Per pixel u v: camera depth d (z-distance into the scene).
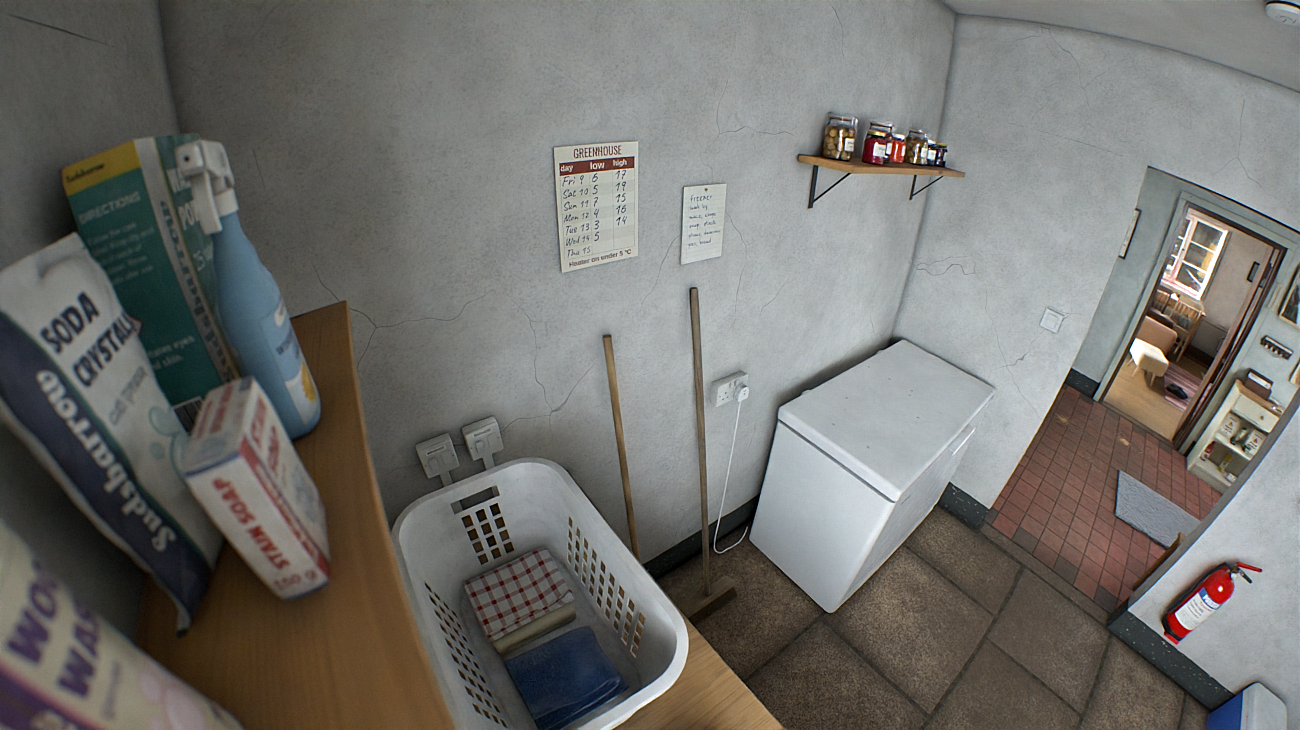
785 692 1.556
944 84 1.561
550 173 0.887
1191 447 2.441
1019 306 1.680
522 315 1.017
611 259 1.077
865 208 1.615
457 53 0.657
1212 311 3.756
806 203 1.397
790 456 1.724
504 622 0.850
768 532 1.995
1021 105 1.348
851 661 1.642
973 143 1.595
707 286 1.320
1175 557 1.239
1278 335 1.623
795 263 1.516
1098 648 1.457
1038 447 2.708
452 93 0.692
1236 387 1.961
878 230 1.748
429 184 0.754
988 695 1.416
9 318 0.098
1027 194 1.483
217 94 0.455
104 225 0.198
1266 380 1.751
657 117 0.957
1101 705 1.232
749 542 2.188
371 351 0.837
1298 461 0.716
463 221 0.829
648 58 0.864
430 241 0.808
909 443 1.517
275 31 0.462
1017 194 1.521
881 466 1.424
